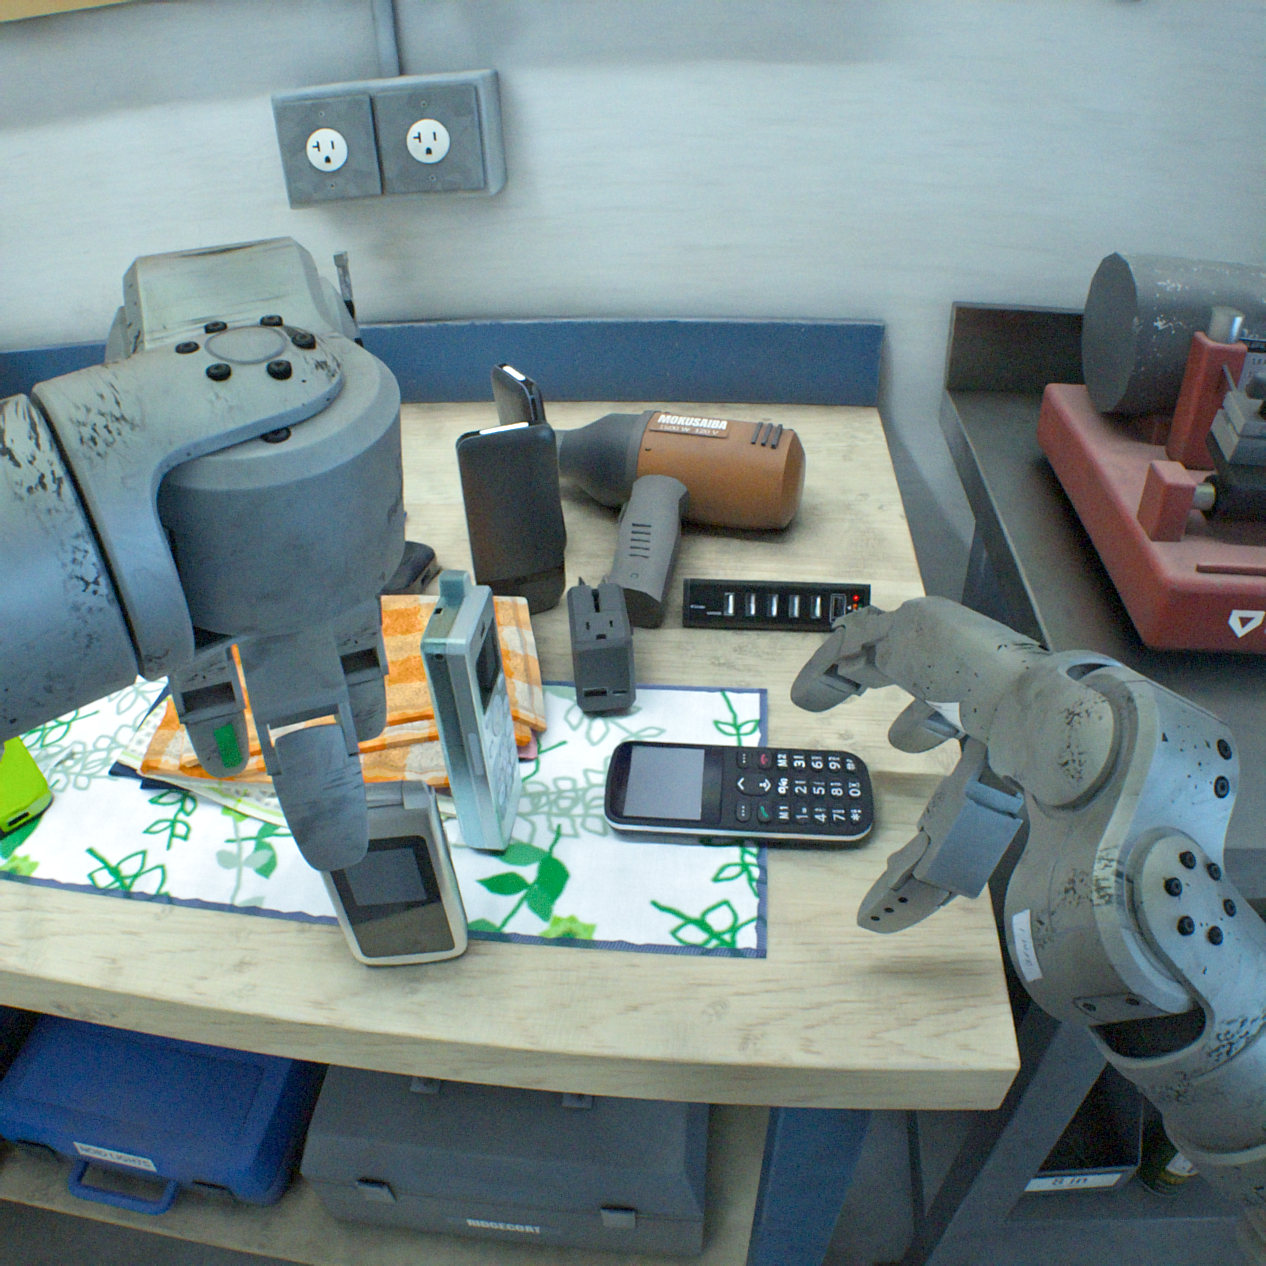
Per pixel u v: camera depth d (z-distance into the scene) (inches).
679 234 31.92
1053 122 28.12
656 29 27.93
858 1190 44.22
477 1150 32.70
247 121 30.62
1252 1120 8.75
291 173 29.38
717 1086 14.98
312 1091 40.31
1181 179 28.52
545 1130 33.33
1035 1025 24.68
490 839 17.75
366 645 14.09
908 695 21.34
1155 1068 9.09
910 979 15.47
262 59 29.31
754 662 22.52
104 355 35.60
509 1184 32.79
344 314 8.40
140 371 6.22
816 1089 14.78
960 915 16.46
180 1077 37.97
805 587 23.11
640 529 24.54
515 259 32.99
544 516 22.54
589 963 16.07
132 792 19.56
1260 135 27.26
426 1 27.92
